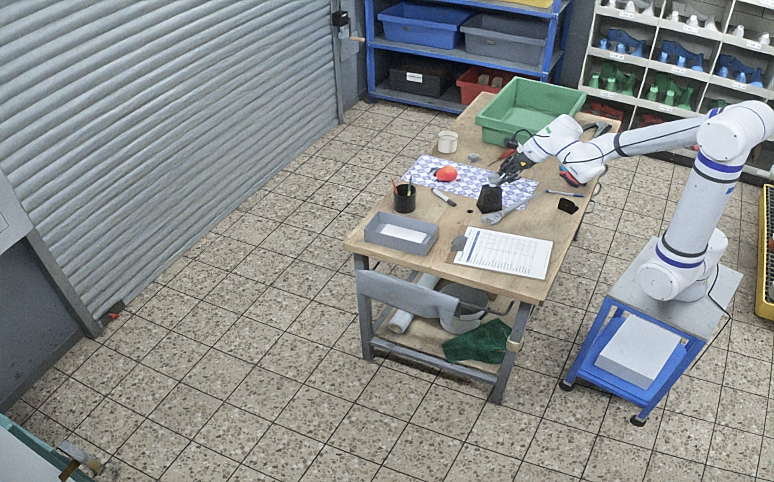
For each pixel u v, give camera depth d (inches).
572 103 106.77
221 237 132.61
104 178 98.78
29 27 72.10
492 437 94.30
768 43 125.59
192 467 88.97
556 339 110.35
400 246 79.29
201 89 112.94
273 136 143.09
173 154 113.20
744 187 149.51
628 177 151.69
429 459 91.23
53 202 89.70
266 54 127.21
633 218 138.45
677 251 66.54
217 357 106.70
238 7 111.97
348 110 177.65
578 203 88.30
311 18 136.92
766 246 123.77
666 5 139.44
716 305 77.60
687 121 64.57
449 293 102.36
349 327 112.75
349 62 167.84
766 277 115.61
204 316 114.40
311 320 114.01
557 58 156.93
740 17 132.24
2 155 77.10
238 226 135.58
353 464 90.46
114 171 100.41
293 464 90.23
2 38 68.80
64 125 86.11
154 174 110.18
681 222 64.33
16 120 77.12
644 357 92.08
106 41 86.47
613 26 150.71
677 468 88.09
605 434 94.06
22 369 96.62
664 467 88.43
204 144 120.71
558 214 86.21
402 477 88.71
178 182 117.66
